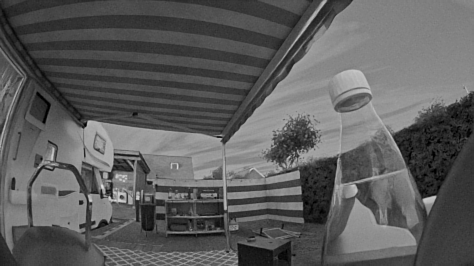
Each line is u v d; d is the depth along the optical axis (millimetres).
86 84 1352
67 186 1694
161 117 2143
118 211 5520
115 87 1453
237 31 989
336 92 111
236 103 1879
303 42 949
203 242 2678
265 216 4265
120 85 1432
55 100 1404
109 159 3432
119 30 863
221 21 911
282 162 22370
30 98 933
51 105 1290
